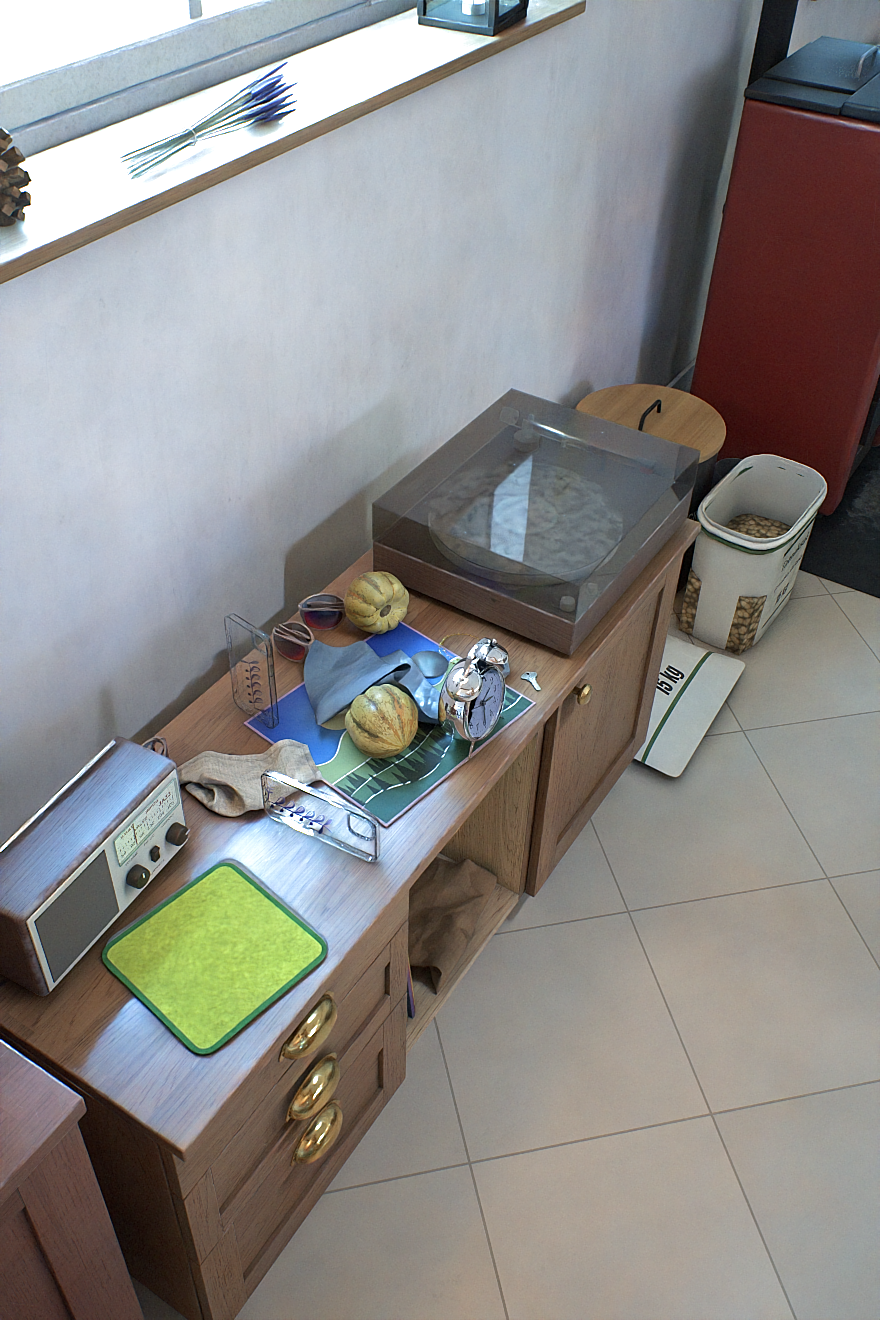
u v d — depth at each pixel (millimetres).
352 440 2115
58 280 1413
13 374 1409
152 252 1526
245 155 1570
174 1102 1241
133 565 1729
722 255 2892
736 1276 1759
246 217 1654
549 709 1691
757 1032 2054
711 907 2246
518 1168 1869
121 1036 1295
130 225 1477
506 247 2333
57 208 1421
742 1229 1809
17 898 1245
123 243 1479
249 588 2012
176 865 1468
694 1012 2080
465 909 2011
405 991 1682
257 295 1738
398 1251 1773
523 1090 1965
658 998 2099
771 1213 1828
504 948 2168
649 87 2617
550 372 2743
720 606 2717
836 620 2881
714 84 2930
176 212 1536
